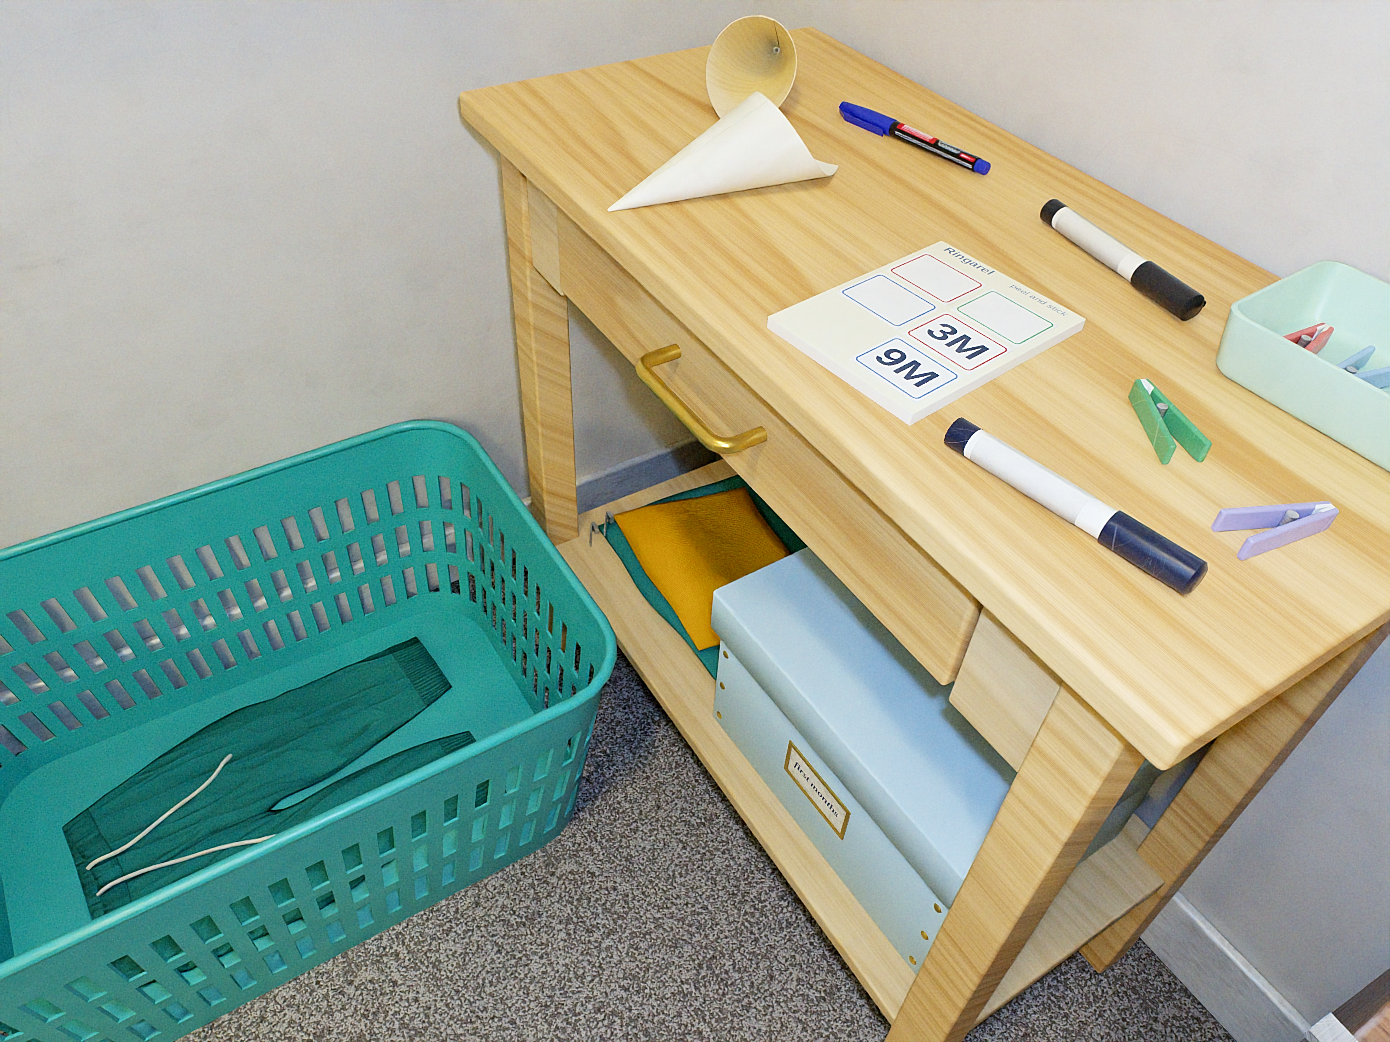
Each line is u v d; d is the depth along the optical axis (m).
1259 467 0.512
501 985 0.956
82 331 0.881
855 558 0.585
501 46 0.924
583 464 1.324
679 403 0.636
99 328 0.887
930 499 0.485
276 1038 0.915
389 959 0.969
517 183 0.817
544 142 0.744
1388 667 0.702
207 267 0.905
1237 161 0.669
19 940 0.964
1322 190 0.630
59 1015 0.774
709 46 0.894
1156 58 0.692
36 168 0.787
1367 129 0.597
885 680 0.781
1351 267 0.581
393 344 1.057
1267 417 0.543
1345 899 0.800
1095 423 0.533
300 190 0.907
